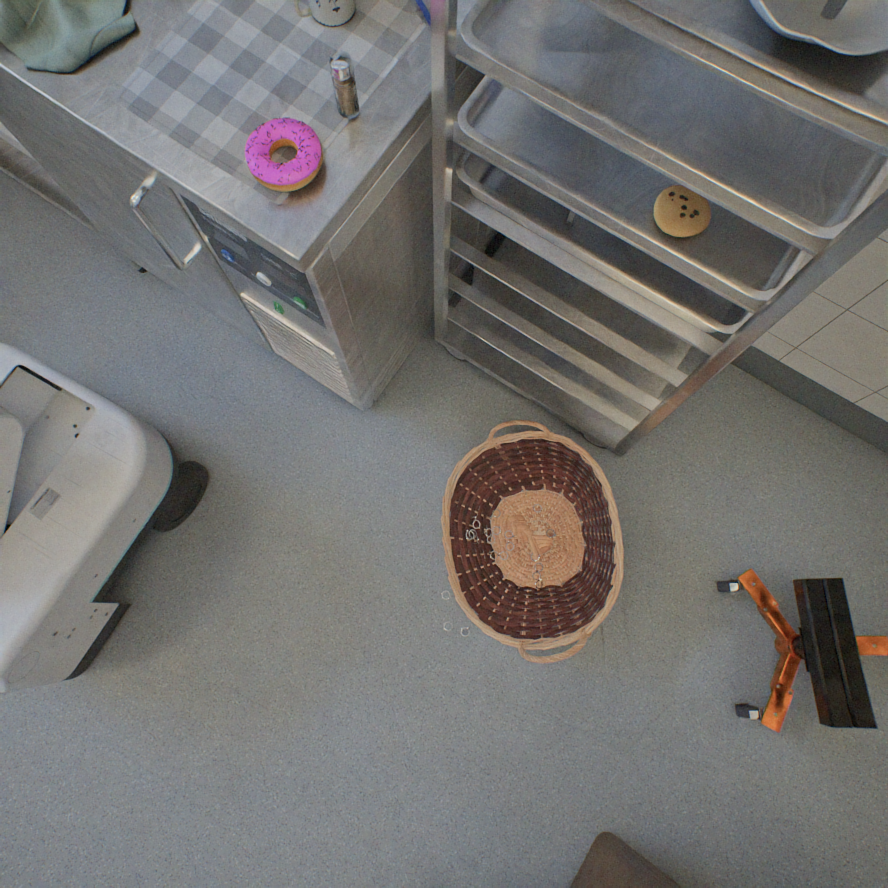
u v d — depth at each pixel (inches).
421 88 38.26
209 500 67.32
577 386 60.39
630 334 65.48
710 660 63.41
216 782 60.83
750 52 25.39
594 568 62.92
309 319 46.69
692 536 66.35
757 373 69.60
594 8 26.87
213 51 38.80
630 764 61.15
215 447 68.71
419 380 70.56
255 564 65.70
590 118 32.64
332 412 69.66
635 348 48.63
